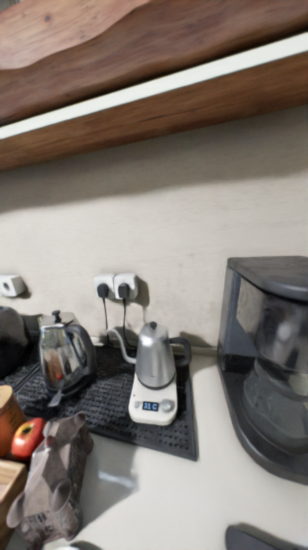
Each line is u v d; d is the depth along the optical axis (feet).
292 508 0.790
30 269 2.025
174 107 0.982
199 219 1.399
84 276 1.873
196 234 1.445
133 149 1.338
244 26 0.616
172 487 0.882
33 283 2.092
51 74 0.741
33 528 0.694
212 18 0.581
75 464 0.866
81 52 0.659
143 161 1.351
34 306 2.230
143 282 1.725
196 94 0.899
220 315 1.649
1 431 1.035
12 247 1.974
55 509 0.657
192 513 0.796
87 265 1.814
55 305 2.133
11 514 0.644
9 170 1.650
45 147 1.298
